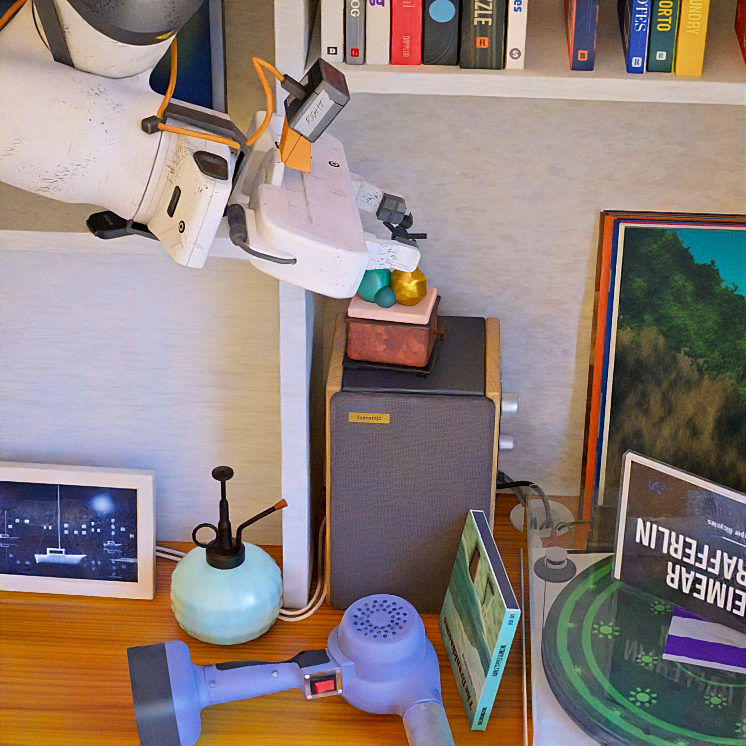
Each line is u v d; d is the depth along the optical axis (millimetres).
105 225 1530
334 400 1595
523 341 1789
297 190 1315
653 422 1761
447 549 1668
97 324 1687
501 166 1697
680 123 1667
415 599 1699
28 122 1245
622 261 1694
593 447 1799
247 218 1273
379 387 1602
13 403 1735
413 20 1444
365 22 1461
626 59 1459
